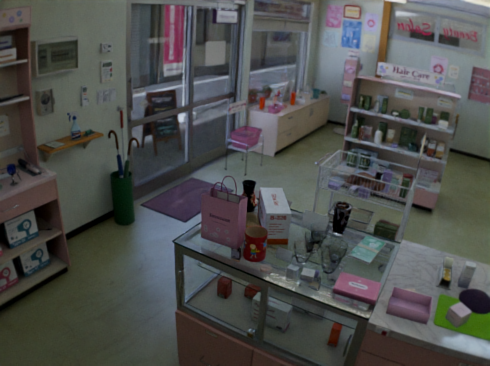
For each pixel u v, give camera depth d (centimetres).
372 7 627.3
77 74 286.4
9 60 212.4
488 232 373.7
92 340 218.4
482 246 346.9
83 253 303.0
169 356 215.2
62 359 199.4
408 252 170.0
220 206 161.9
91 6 276.6
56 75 268.9
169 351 219.0
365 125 446.4
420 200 410.9
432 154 397.2
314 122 653.2
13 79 234.5
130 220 351.1
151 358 212.1
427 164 427.0
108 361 205.0
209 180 456.8
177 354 217.4
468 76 580.2
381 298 139.6
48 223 268.7
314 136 651.7
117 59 318.9
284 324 170.7
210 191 170.9
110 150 341.3
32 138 245.3
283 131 547.3
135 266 294.7
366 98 423.6
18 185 221.8
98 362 202.9
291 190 445.4
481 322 123.9
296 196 431.5
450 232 372.0
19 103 243.1
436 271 156.2
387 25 615.4
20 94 233.5
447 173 533.3
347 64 636.0
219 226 165.8
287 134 562.8
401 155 440.5
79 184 318.3
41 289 254.6
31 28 235.7
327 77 714.9
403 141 425.5
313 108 632.0
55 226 264.5
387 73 418.8
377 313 131.8
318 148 593.5
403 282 149.0
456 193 466.9
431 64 607.9
